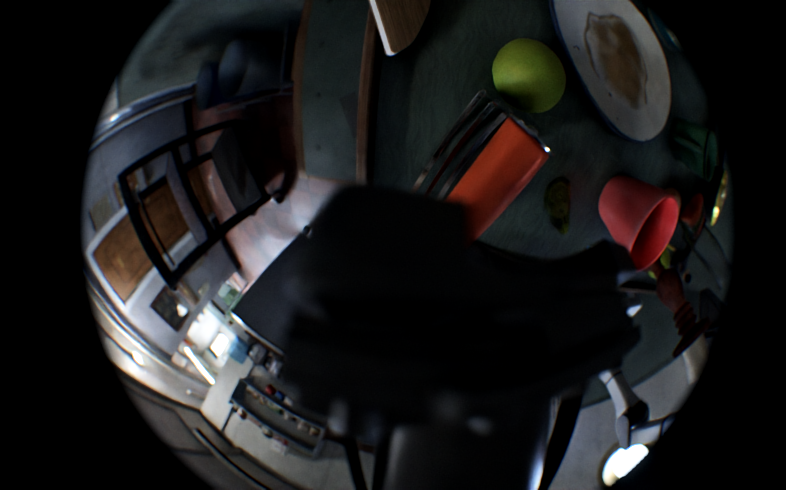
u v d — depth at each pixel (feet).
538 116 0.486
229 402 2.172
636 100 0.246
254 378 3.613
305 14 0.873
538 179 0.611
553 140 0.514
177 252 3.669
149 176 1.911
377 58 0.451
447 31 0.391
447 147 0.634
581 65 0.288
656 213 0.311
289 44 2.017
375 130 0.640
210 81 1.575
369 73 0.463
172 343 2.444
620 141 0.393
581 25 0.192
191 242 4.442
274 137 3.247
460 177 0.687
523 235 0.760
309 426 2.967
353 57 1.115
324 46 1.056
